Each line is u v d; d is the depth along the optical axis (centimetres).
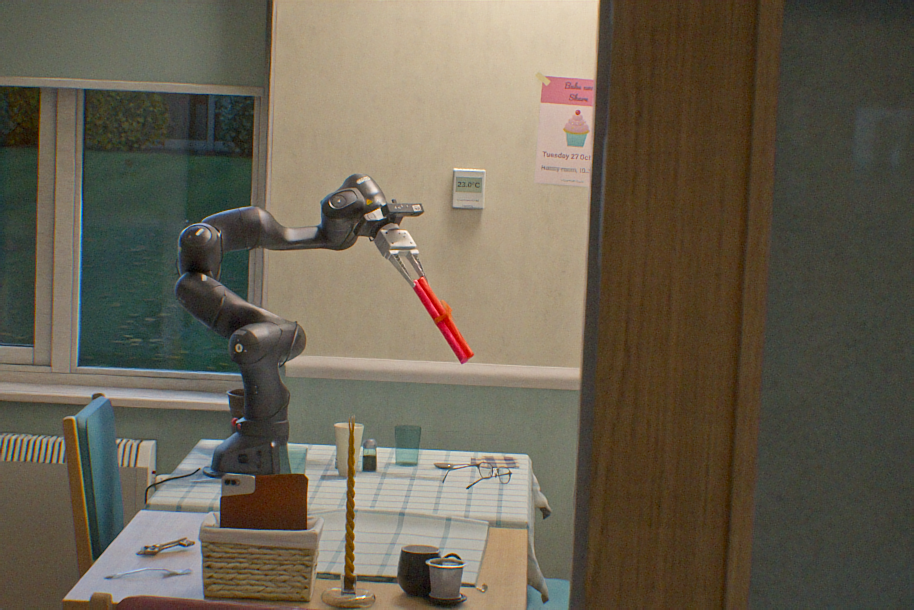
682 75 171.8
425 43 642.9
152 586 465.3
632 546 176.1
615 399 175.1
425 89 644.3
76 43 654.5
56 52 655.0
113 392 662.6
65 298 670.4
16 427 659.8
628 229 173.6
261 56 652.7
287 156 648.0
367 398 654.6
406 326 651.8
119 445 658.8
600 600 176.9
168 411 657.4
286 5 643.3
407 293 650.8
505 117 644.2
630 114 172.7
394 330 652.1
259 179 664.1
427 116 645.1
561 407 652.5
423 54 643.2
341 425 592.6
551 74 642.3
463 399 653.5
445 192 647.2
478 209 647.3
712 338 173.5
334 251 650.4
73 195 667.0
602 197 181.0
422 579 463.4
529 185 646.0
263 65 652.9
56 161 666.1
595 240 189.4
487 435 654.3
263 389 581.6
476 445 654.8
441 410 654.1
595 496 176.2
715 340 173.4
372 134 646.3
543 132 644.1
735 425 173.6
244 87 653.0
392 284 650.7
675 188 172.7
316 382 654.7
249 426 583.6
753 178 171.4
